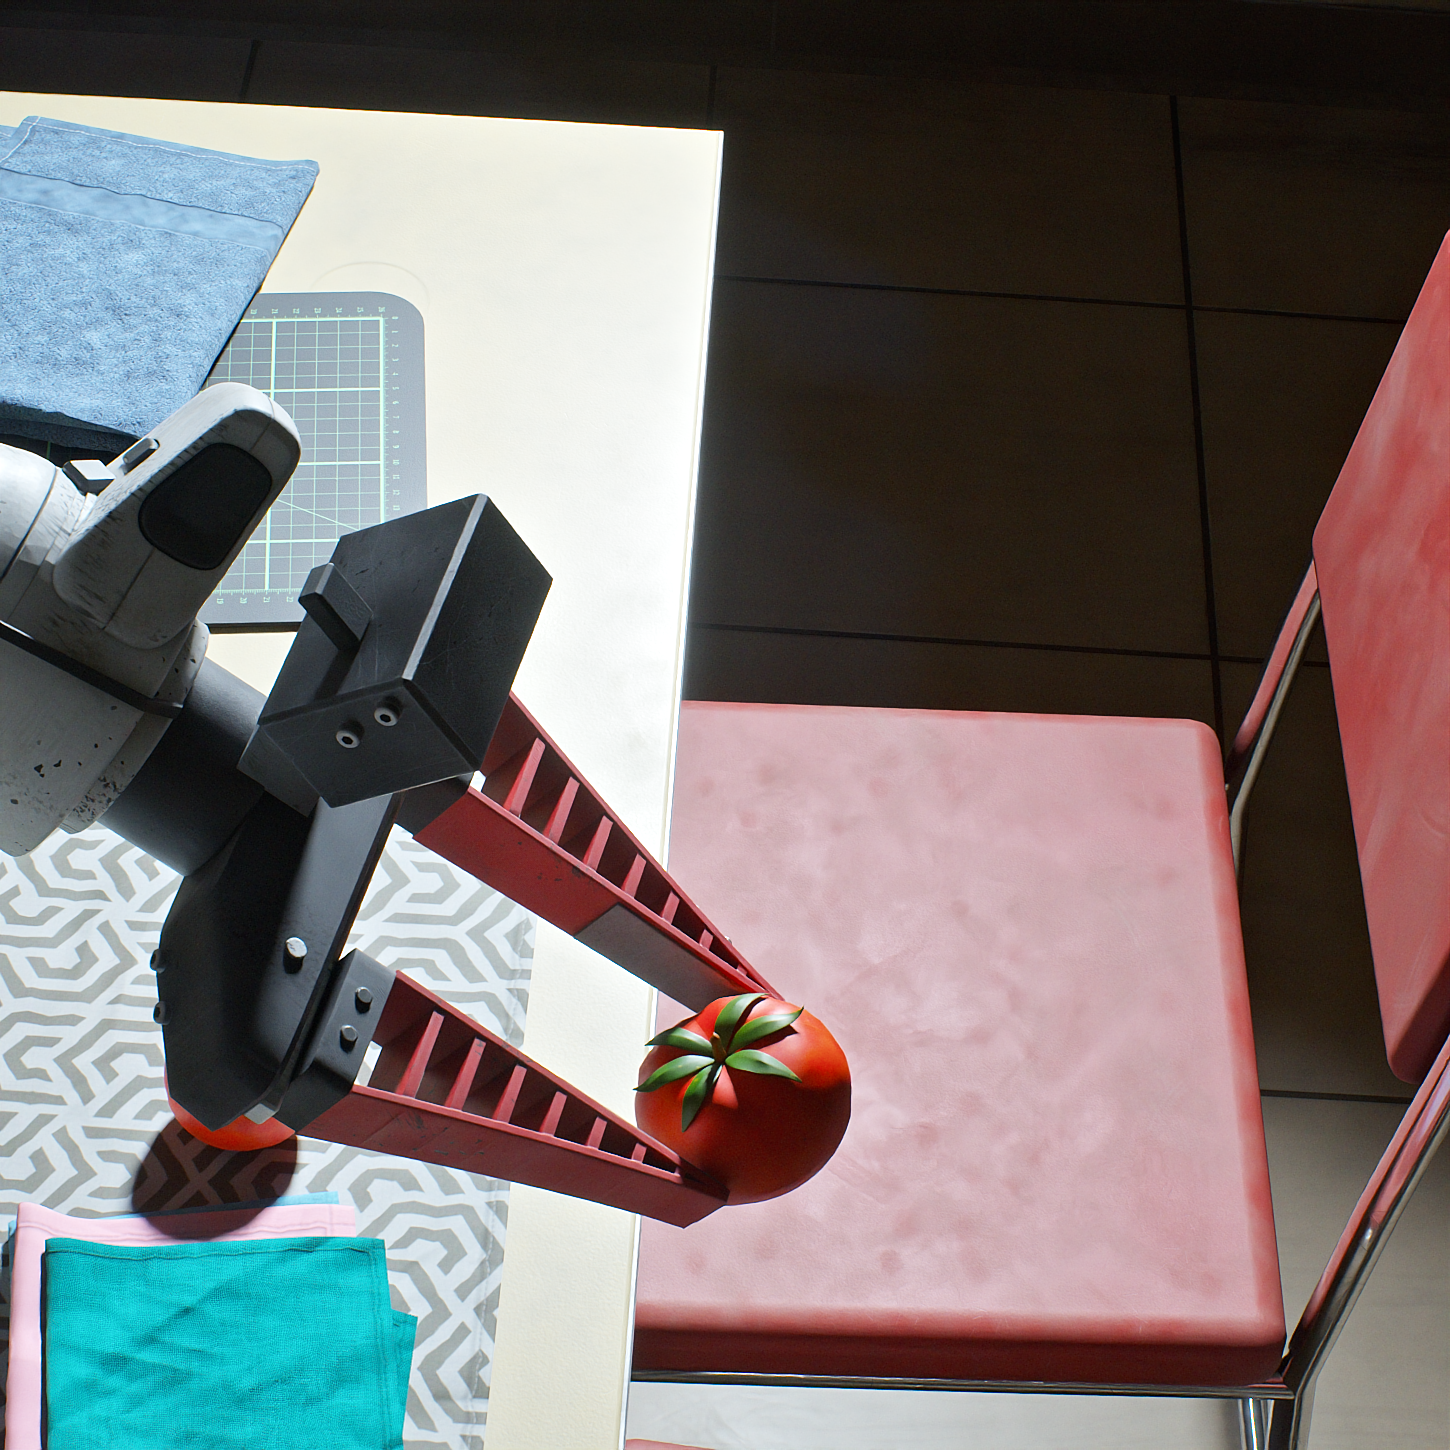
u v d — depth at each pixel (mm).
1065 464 2713
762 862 1802
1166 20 3007
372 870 899
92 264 1646
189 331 1604
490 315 1657
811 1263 1632
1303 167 2989
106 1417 1214
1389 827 1560
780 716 1874
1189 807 1841
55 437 1575
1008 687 2545
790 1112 908
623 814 1443
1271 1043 2327
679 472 1587
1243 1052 1732
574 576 1538
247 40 3052
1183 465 2719
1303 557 2653
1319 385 2792
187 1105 851
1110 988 1754
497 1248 1291
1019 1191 1665
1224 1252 1645
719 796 1832
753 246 2881
